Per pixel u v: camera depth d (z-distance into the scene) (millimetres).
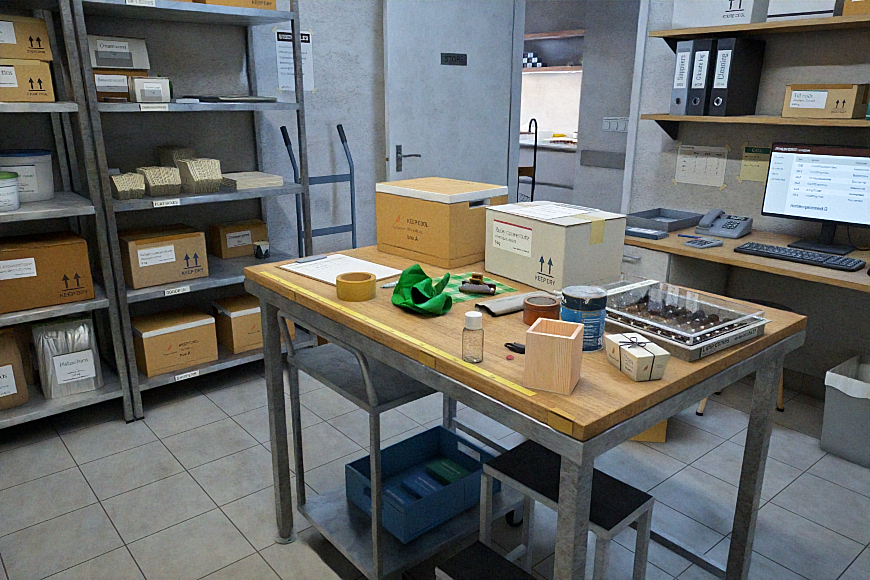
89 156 2524
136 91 2639
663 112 3437
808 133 2938
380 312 1499
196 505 2299
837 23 2534
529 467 1701
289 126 3558
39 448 2663
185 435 2758
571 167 5681
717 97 2915
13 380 2625
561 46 6694
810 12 2623
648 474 2494
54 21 2782
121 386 2804
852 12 2505
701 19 2913
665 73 3389
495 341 1329
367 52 3762
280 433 2005
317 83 3606
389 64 3613
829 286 2934
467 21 3867
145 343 2876
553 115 6932
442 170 4014
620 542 2121
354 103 3783
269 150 3516
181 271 2933
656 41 3395
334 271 1818
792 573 1999
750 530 1635
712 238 3006
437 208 1837
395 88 3672
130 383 2839
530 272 1686
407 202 1923
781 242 2930
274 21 3018
